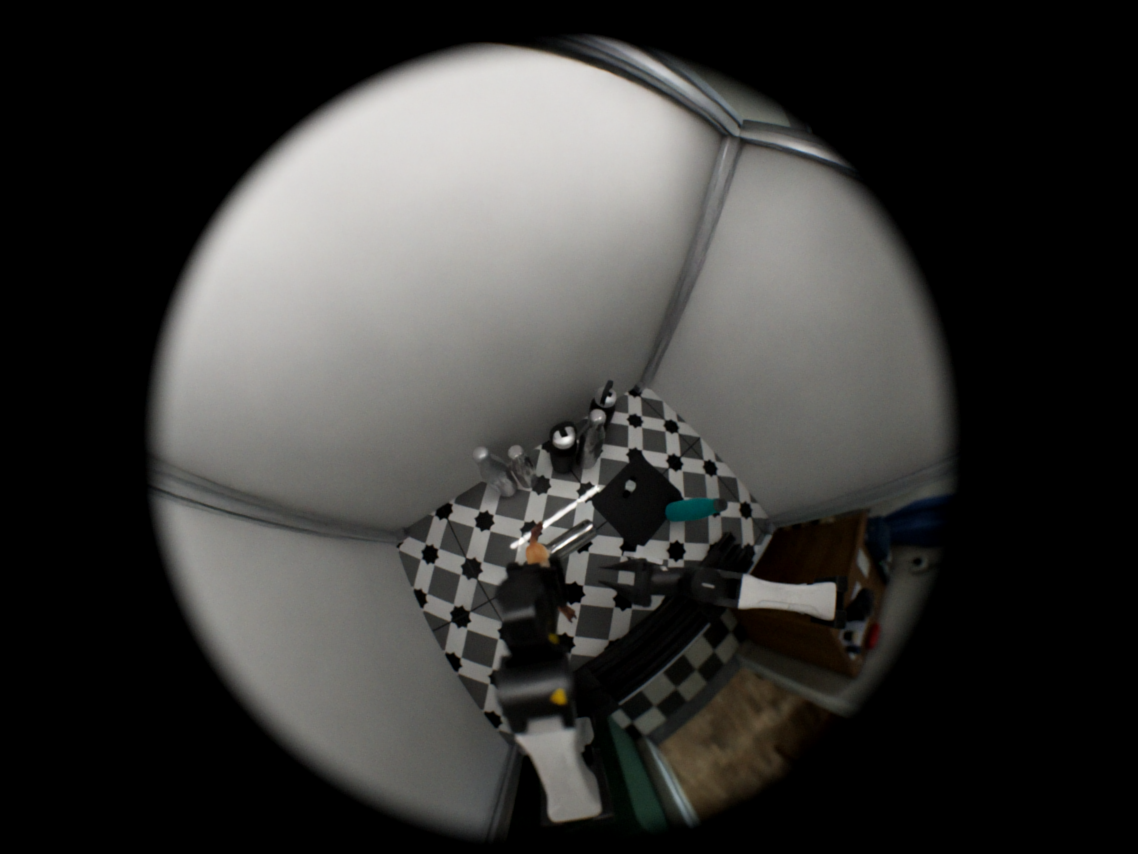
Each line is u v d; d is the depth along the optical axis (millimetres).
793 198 152
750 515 651
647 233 325
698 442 816
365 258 151
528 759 589
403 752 142
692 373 706
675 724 710
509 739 333
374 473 405
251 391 136
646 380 900
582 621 537
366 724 144
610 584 369
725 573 290
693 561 600
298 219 74
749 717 599
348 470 348
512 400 532
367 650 277
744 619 909
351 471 355
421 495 591
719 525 648
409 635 420
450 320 286
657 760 483
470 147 111
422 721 233
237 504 162
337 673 181
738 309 433
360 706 165
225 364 94
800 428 422
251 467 179
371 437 340
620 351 648
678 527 660
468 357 360
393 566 563
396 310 223
